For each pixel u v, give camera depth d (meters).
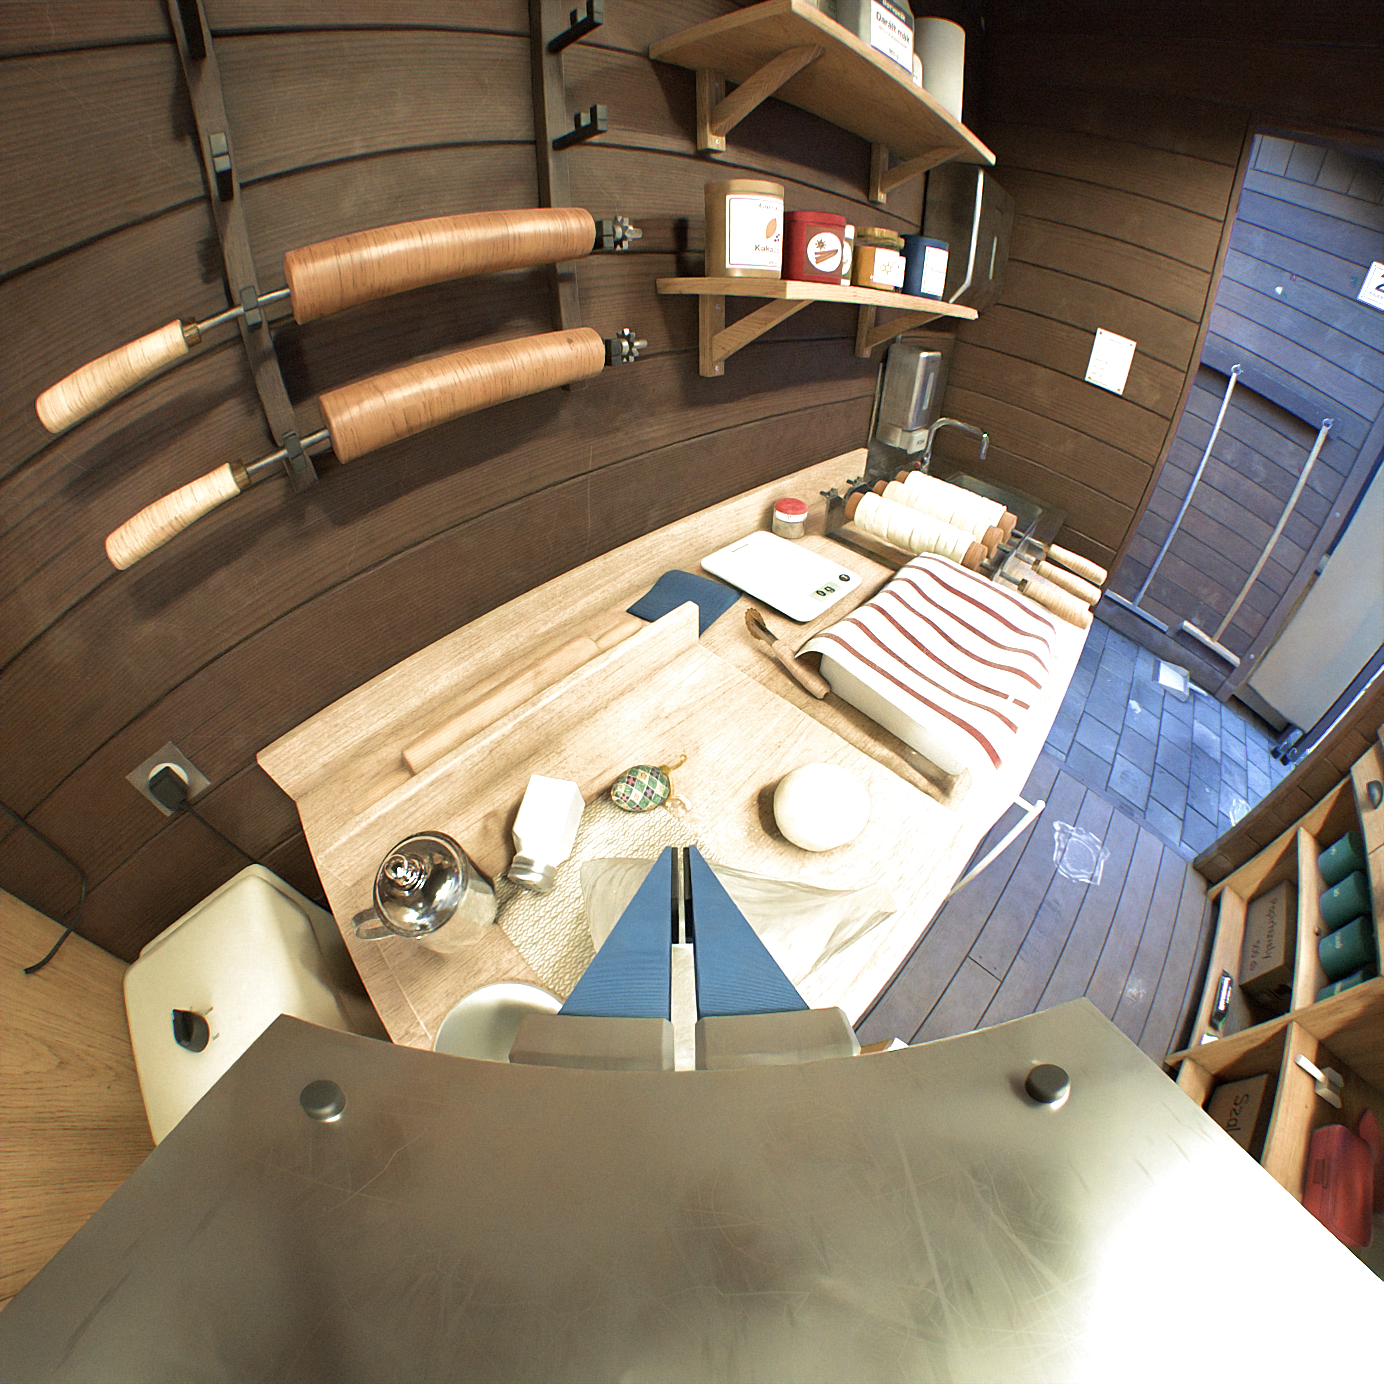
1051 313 0.834
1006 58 0.405
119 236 0.109
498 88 0.222
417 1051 0.052
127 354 0.139
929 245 0.580
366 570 0.458
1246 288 0.754
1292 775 0.800
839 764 0.507
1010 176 0.651
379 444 0.320
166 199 0.118
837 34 0.195
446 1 0.127
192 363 0.221
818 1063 0.053
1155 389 0.742
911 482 0.892
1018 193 0.672
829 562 0.781
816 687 0.581
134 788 0.326
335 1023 0.359
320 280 0.206
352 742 0.520
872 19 0.208
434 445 0.436
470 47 0.174
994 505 0.803
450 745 0.493
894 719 0.539
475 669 0.610
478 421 0.455
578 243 0.318
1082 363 0.854
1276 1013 0.665
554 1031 0.066
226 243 0.171
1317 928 0.533
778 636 0.678
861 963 0.365
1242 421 1.093
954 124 0.348
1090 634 2.078
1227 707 1.705
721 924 0.104
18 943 0.178
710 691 0.583
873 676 0.526
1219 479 1.318
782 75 0.265
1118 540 1.029
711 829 0.459
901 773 0.518
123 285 0.134
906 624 0.608
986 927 1.177
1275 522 1.162
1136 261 0.582
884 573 0.794
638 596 0.748
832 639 0.567
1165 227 0.471
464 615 0.577
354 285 0.228
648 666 0.587
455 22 0.147
